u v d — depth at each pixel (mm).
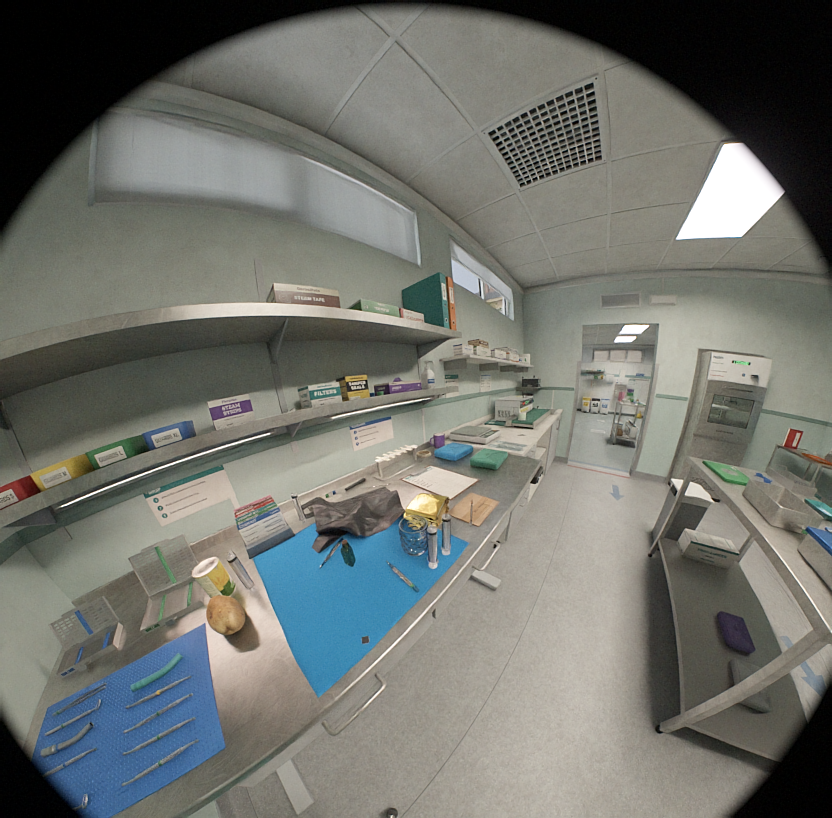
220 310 374
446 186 858
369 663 313
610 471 2572
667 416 1805
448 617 1168
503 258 1730
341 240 750
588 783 330
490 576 1355
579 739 480
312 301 596
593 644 824
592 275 1784
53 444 269
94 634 259
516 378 2789
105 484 310
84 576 349
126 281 310
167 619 346
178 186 284
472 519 669
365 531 651
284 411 808
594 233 1083
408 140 538
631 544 1361
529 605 1143
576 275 1866
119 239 244
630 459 2848
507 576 1381
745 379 948
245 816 287
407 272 1067
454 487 885
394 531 664
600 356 6226
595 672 699
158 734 144
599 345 6067
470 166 693
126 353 339
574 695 643
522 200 919
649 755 317
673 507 1015
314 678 286
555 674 755
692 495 961
